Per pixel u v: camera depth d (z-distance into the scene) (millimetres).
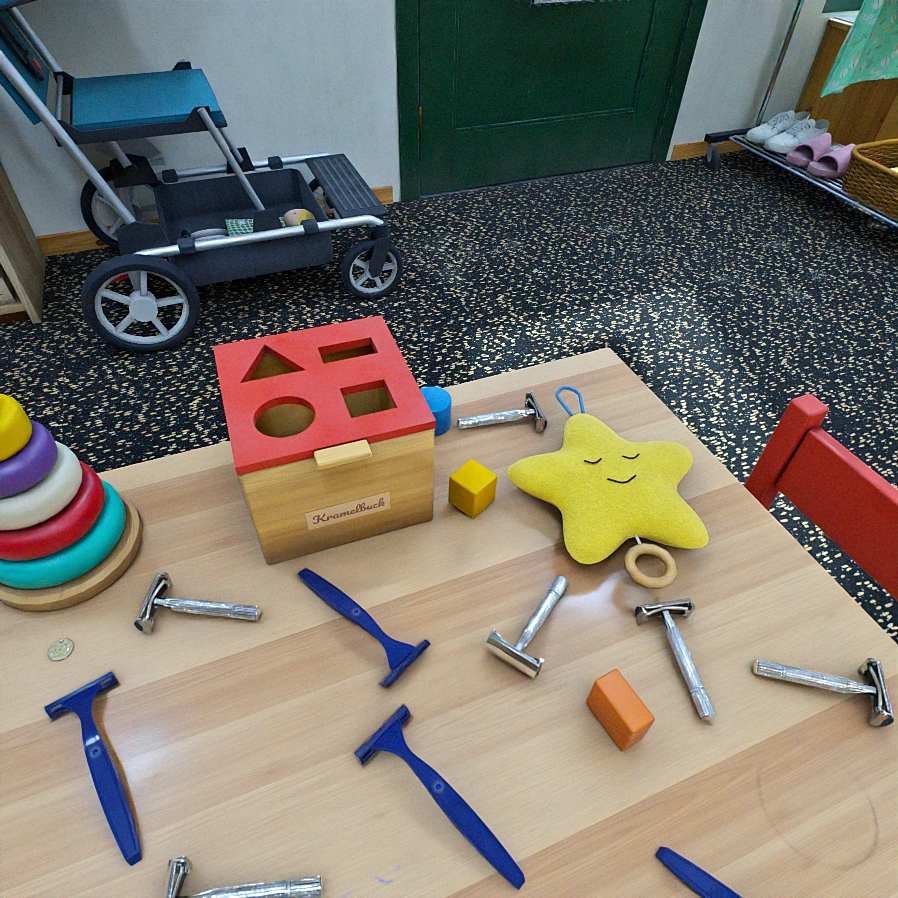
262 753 424
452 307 1710
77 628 485
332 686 457
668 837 395
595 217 2115
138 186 1824
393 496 523
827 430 1399
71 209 1798
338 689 456
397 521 549
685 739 437
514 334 1628
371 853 385
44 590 487
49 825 391
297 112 1854
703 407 1444
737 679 469
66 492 464
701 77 2291
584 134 2267
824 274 1884
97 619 490
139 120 1298
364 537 548
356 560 535
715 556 546
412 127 2000
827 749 435
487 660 474
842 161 2076
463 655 477
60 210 1789
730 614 507
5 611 493
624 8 2030
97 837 387
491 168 2217
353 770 418
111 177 1703
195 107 1309
